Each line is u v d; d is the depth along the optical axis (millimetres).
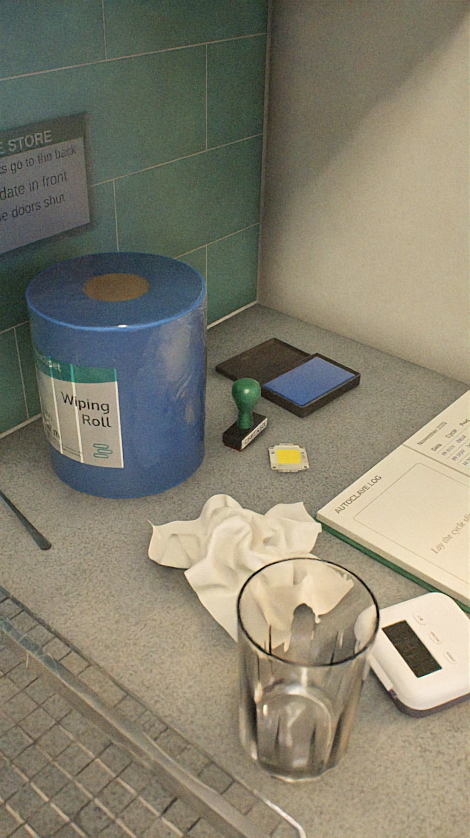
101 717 514
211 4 843
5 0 659
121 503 765
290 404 892
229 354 1008
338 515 737
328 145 962
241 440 827
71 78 743
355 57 887
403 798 519
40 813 507
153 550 700
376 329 1036
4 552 706
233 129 951
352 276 1024
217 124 926
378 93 888
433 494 764
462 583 667
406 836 498
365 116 912
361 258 1003
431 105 853
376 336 1041
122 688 558
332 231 1014
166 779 488
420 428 878
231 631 633
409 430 874
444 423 866
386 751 548
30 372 850
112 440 728
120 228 871
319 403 901
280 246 1082
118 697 582
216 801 464
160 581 680
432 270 942
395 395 934
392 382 958
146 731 559
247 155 991
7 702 576
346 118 929
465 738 557
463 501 756
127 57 784
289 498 775
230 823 454
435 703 563
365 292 1022
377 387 948
